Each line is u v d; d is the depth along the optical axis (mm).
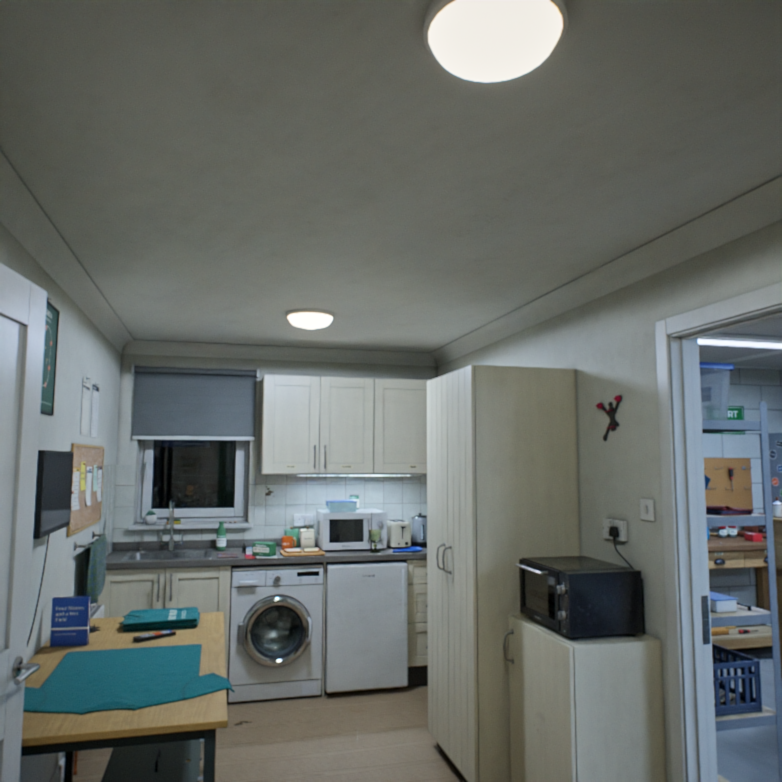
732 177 2014
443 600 3448
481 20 1206
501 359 4170
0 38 1360
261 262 2896
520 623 2912
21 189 2100
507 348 4087
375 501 5165
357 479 5147
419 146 1822
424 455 4974
